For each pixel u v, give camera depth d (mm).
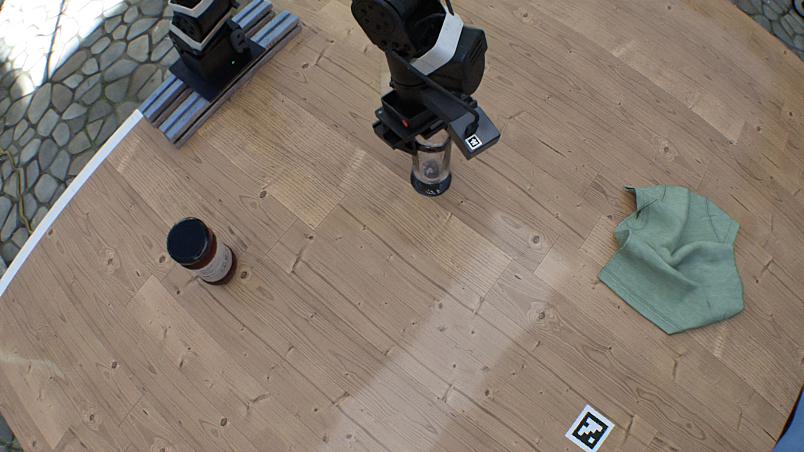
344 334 746
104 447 692
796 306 711
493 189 812
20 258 818
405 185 822
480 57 543
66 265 804
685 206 760
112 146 887
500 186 814
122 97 1939
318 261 786
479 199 808
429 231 794
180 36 759
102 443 694
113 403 718
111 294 782
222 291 776
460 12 943
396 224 800
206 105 859
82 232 825
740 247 756
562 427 683
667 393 686
